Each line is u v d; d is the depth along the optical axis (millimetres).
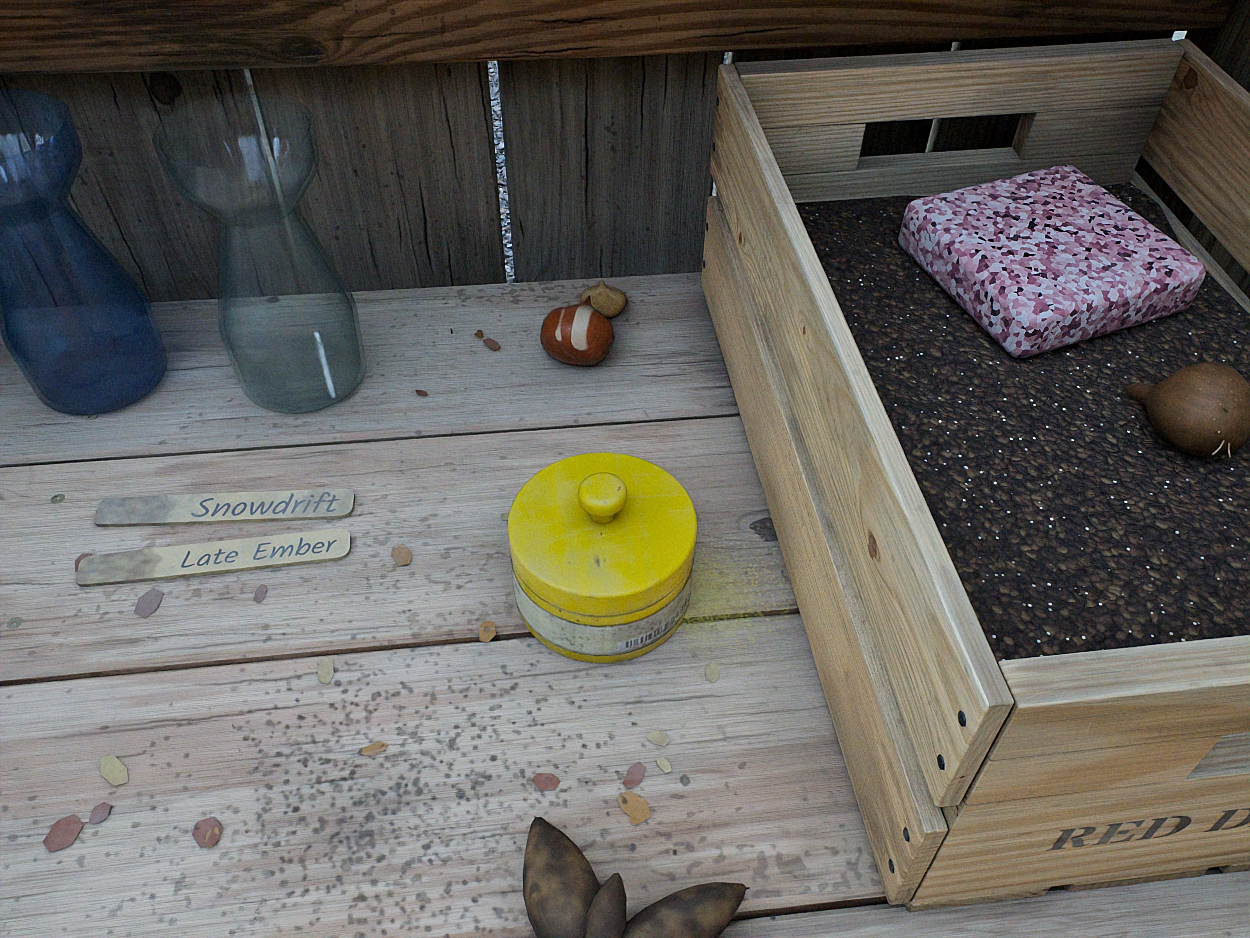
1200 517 452
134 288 591
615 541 462
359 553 527
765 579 520
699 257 741
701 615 508
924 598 336
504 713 466
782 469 504
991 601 422
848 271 571
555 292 679
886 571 370
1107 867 400
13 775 443
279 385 613
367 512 546
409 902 409
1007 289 512
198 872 416
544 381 620
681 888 414
